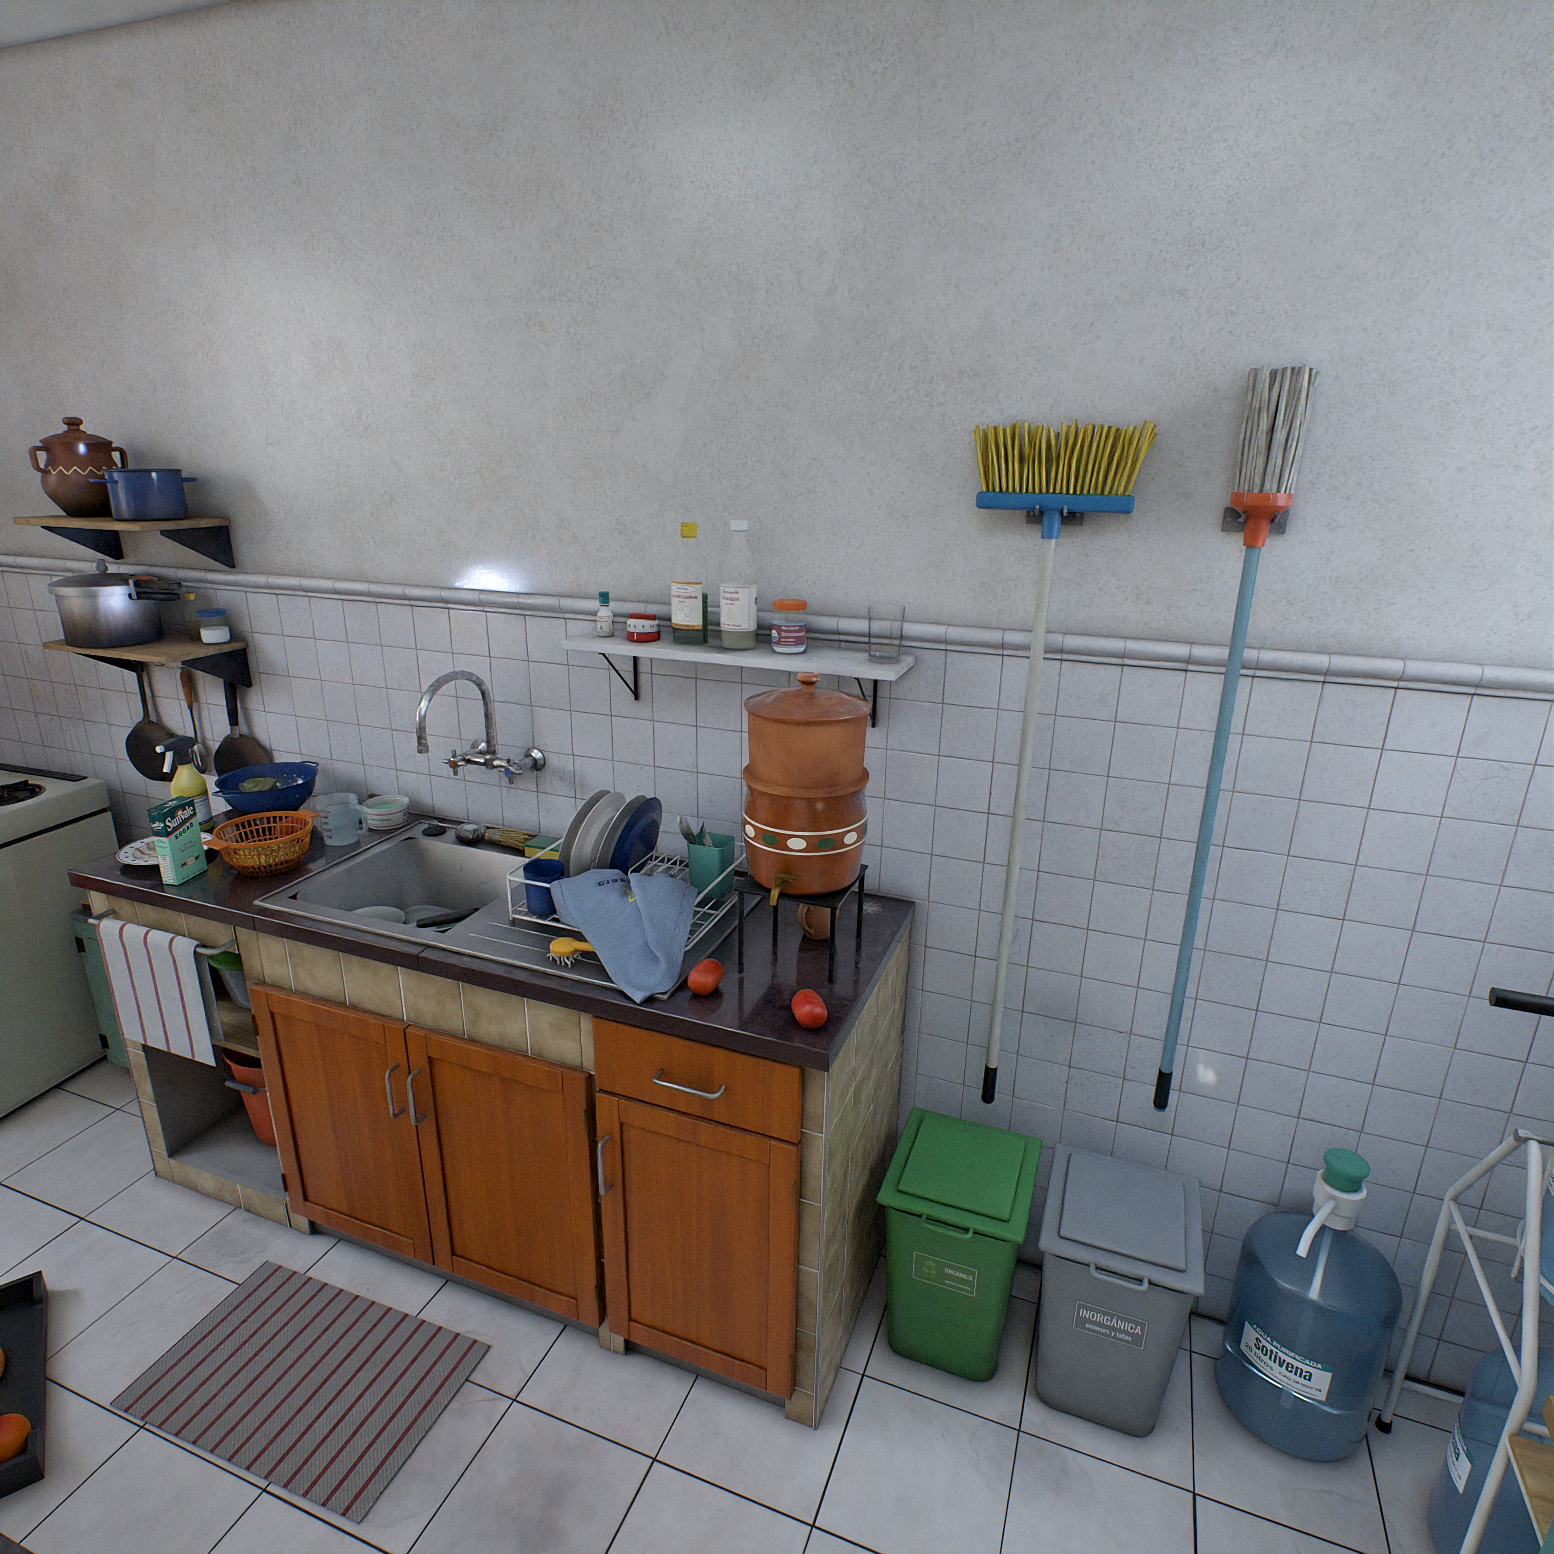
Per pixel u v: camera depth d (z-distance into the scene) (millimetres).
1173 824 1826
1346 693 1653
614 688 2197
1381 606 1603
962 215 1660
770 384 1868
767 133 1736
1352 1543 1675
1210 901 1843
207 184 2208
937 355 1741
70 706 2938
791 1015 1646
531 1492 1739
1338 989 1804
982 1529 1689
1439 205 1425
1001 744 1903
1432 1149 1827
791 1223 1689
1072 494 1663
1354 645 1634
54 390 2579
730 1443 1830
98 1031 2909
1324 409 1551
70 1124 2663
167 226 2284
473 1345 2016
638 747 2220
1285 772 1726
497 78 1888
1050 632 1807
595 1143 1846
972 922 2040
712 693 2107
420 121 1973
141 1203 2389
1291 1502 1739
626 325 1940
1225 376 1588
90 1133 2629
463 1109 1931
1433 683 1597
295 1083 2111
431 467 2211
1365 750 1668
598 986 1728
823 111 1692
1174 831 1829
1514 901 1653
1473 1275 1869
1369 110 1422
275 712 2621
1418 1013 1764
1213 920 1852
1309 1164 1925
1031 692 1771
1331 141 1449
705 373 1909
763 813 1690
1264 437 1504
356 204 2083
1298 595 1643
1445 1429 1874
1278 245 1510
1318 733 1688
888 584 1899
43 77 2289
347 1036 1997
